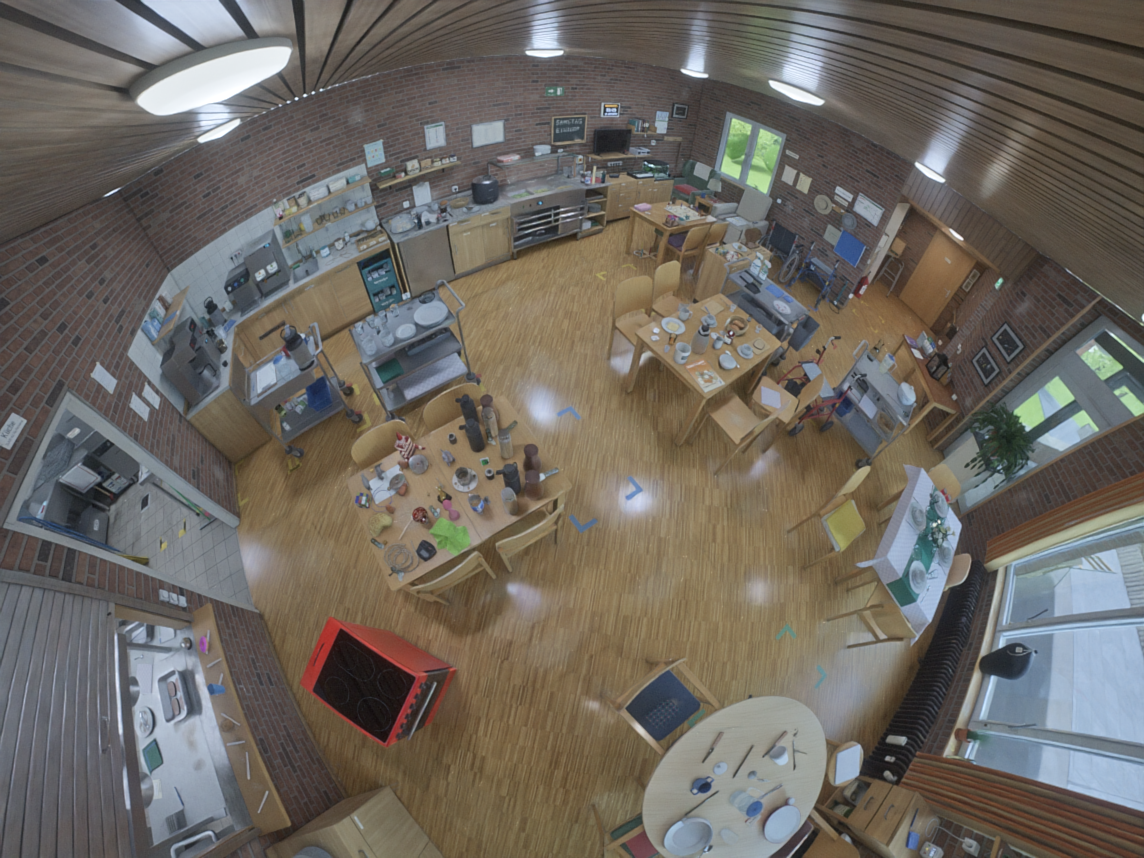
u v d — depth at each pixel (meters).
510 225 4.255
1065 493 1.141
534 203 4.154
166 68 0.169
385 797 1.281
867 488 2.925
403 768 1.580
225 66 0.230
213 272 2.552
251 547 2.395
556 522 2.266
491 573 2.340
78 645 0.448
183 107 0.260
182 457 1.879
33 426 0.538
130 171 0.801
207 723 0.877
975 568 1.867
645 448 3.150
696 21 0.440
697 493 2.922
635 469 3.036
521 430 2.337
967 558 1.581
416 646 2.169
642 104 4.183
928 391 2.875
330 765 1.461
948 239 3.679
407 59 1.452
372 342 2.518
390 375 2.765
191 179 1.682
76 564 0.592
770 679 2.013
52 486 1.410
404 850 0.960
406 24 0.474
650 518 2.800
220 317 2.713
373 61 1.078
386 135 2.882
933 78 0.199
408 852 0.965
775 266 5.183
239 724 0.940
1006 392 2.032
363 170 3.055
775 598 2.394
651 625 2.333
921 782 0.826
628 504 2.863
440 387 3.454
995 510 1.934
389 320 2.740
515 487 2.007
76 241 0.826
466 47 1.351
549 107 3.646
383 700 1.301
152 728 0.729
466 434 2.093
